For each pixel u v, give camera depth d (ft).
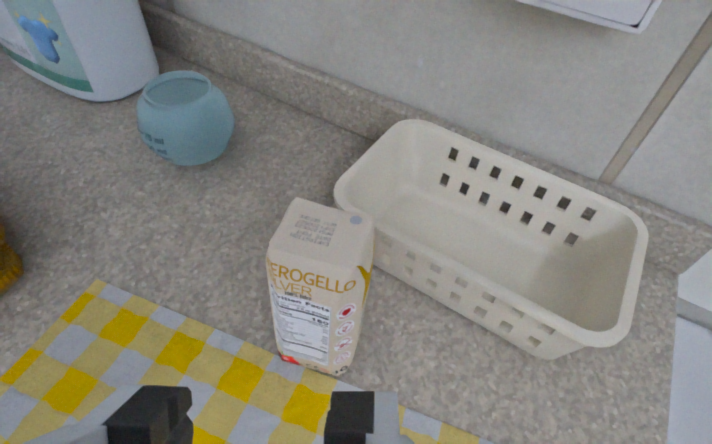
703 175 0.909
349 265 0.562
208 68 1.473
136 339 0.824
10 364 0.778
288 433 0.734
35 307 0.855
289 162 1.200
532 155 1.072
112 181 1.099
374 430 0.258
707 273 1.025
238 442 0.718
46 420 0.717
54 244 0.958
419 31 1.037
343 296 0.590
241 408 0.755
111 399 0.289
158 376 0.781
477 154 1.002
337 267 0.562
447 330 0.891
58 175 1.099
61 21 1.112
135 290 0.897
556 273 1.002
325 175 1.176
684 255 0.994
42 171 1.104
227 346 0.828
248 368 0.803
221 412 0.748
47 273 0.908
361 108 1.225
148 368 0.789
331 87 1.234
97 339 0.818
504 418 0.782
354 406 0.284
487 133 1.119
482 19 0.942
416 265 0.851
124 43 1.243
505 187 1.008
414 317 0.906
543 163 1.053
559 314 0.929
